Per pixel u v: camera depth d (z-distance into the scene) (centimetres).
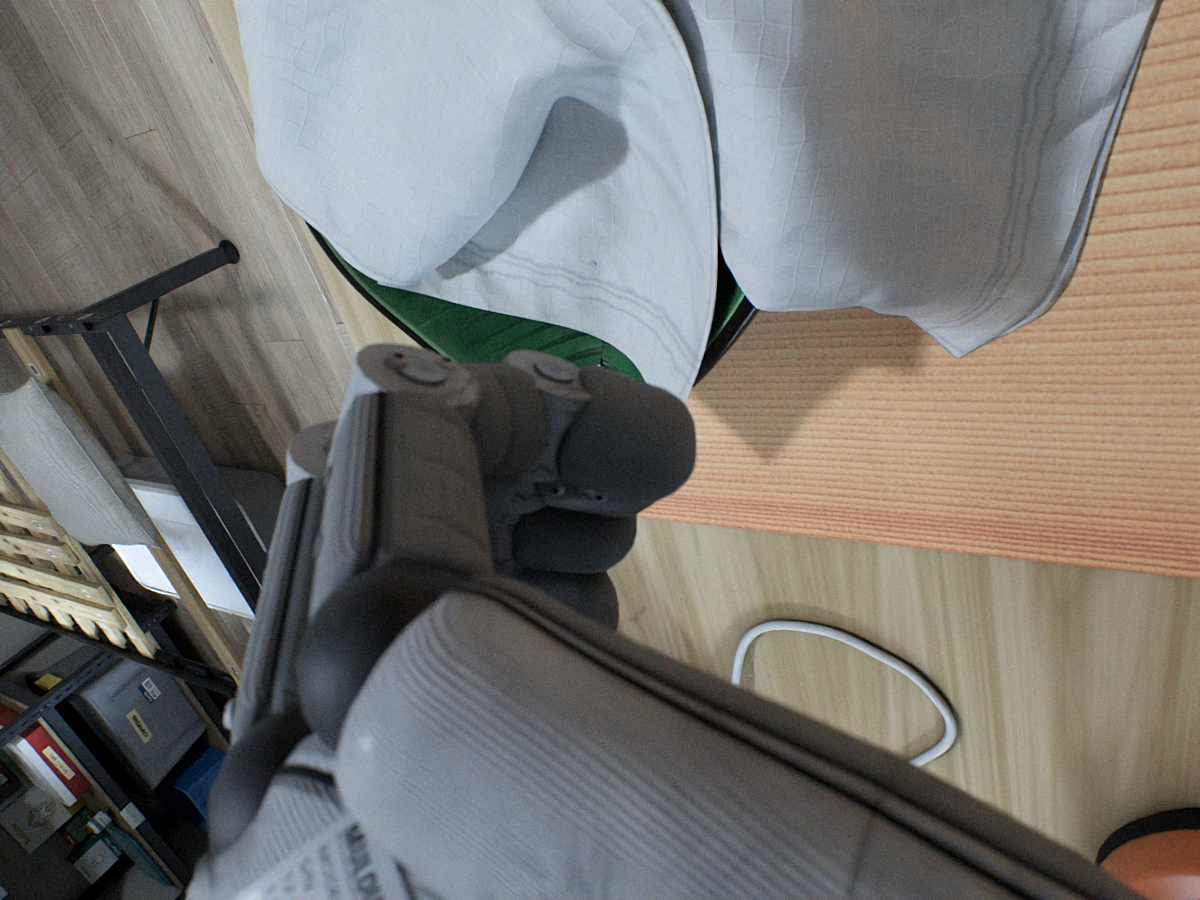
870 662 37.6
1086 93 21.7
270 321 176.3
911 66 20.6
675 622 43.1
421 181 25.8
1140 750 32.9
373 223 28.2
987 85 21.4
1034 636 32.4
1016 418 27.8
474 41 21.4
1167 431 25.6
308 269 160.6
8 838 304.7
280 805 6.3
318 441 10.7
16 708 276.7
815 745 5.3
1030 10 20.9
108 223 186.9
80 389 242.5
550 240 28.8
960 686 35.7
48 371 160.5
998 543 30.8
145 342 156.4
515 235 29.4
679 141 22.0
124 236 186.6
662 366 26.9
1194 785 32.5
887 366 29.1
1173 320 23.9
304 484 10.0
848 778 5.0
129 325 136.9
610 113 24.2
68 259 204.7
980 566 31.9
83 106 168.0
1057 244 23.8
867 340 29.0
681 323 26.0
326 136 27.6
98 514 163.0
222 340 189.9
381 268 29.4
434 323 31.1
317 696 5.7
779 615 38.9
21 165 191.9
